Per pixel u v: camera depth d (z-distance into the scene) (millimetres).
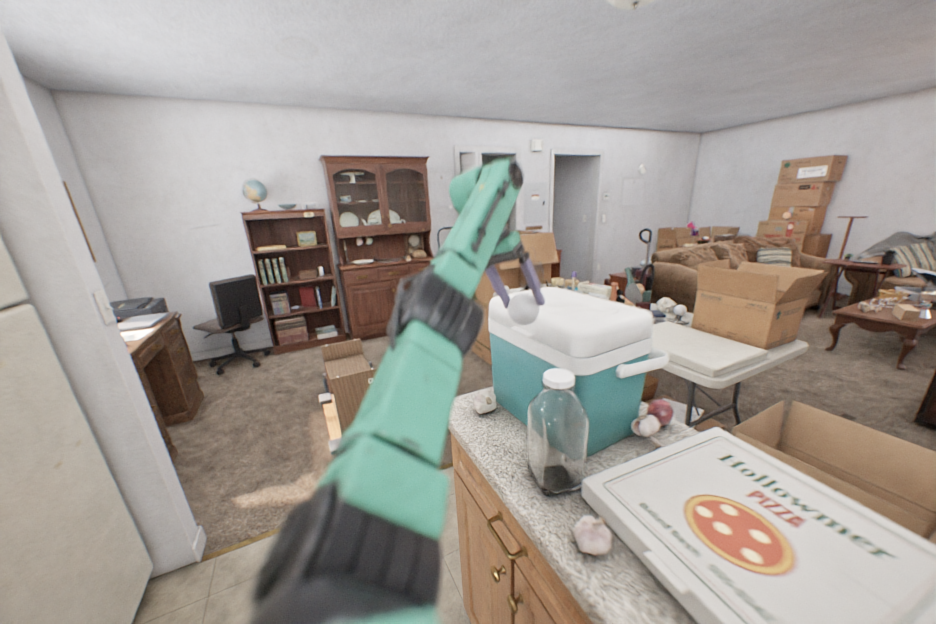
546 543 578
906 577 459
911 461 1207
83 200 3000
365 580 186
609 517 589
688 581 466
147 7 1813
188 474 2126
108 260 3203
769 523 541
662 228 6459
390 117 4015
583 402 705
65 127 2941
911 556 484
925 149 4180
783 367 3061
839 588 450
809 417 1438
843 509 560
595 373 691
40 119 2651
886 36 2599
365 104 3666
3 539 858
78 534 1096
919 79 3717
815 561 484
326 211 3983
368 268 3940
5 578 844
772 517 552
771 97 4156
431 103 3743
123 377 1285
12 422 947
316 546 191
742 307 1679
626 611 476
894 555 487
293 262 3950
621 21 2190
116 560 1244
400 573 197
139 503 1416
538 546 599
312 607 156
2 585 834
